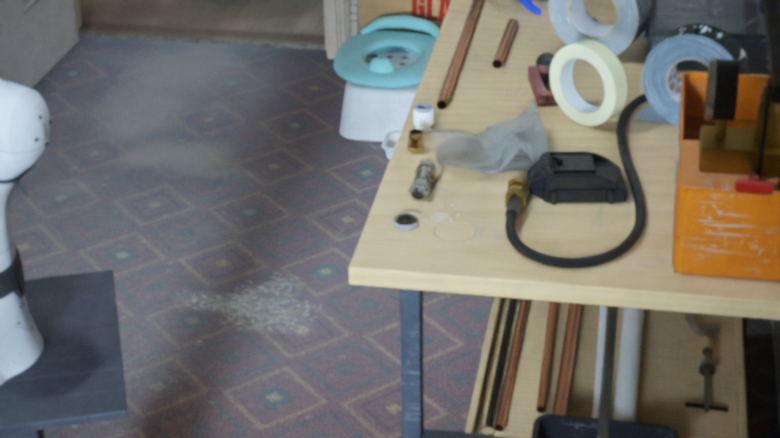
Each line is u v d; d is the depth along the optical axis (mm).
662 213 1854
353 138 3858
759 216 1673
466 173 1954
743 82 1943
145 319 3150
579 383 2520
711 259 1711
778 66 1641
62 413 1828
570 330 2619
